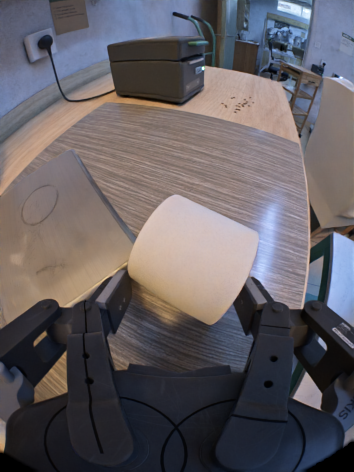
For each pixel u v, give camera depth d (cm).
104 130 27.6
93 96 41.3
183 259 7.8
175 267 7.8
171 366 8.5
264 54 373.1
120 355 9.0
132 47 26.0
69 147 25.4
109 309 6.5
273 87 43.5
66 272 11.8
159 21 71.8
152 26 69.4
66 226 14.6
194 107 31.8
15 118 34.2
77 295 10.7
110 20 46.8
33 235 13.9
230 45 138.8
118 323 7.3
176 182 19.3
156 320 10.9
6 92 28.7
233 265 7.2
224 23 94.9
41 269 11.8
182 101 30.9
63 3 26.9
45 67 36.3
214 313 7.0
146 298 12.0
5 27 17.5
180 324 10.6
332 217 70.7
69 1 28.0
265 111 31.3
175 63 25.3
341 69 112.3
